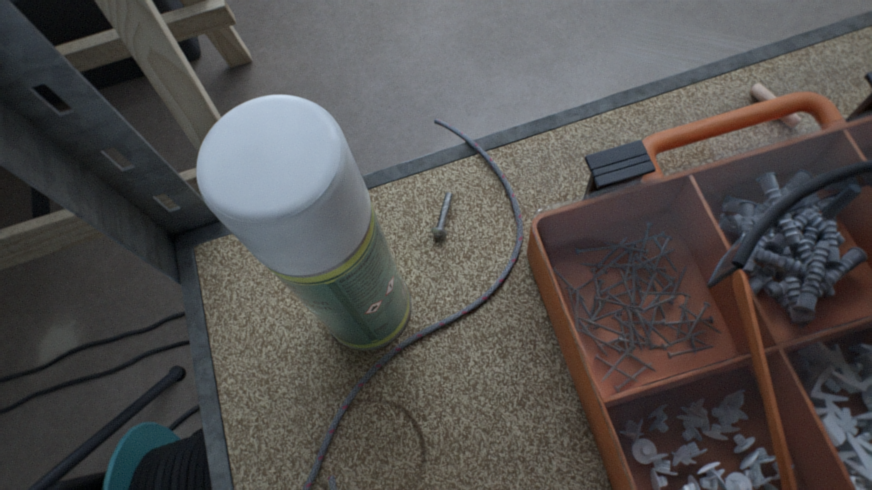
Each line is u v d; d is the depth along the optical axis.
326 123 0.195
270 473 0.322
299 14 1.188
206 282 0.369
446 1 1.166
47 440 0.907
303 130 0.194
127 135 0.292
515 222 0.365
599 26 1.109
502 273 0.350
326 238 0.205
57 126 0.273
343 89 1.108
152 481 0.628
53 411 0.924
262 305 0.360
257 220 0.185
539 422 0.320
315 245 0.205
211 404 0.340
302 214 0.186
